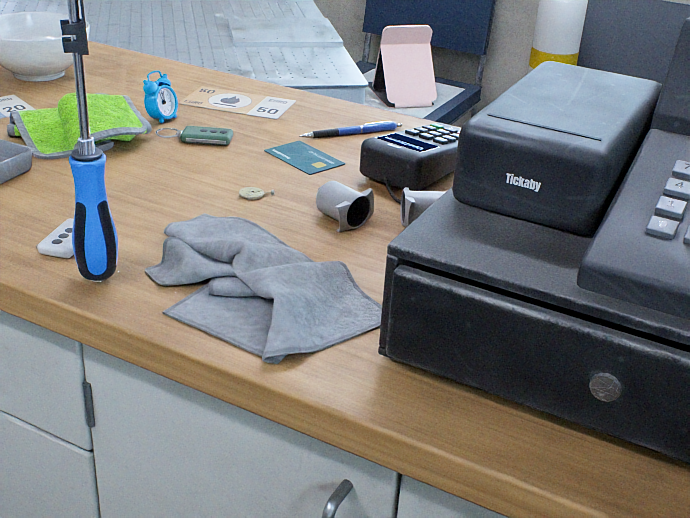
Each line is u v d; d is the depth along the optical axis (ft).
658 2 8.138
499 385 2.108
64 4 7.294
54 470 3.026
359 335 2.415
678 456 1.956
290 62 6.257
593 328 1.945
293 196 3.150
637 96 2.506
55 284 2.556
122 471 2.835
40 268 2.629
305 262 2.564
